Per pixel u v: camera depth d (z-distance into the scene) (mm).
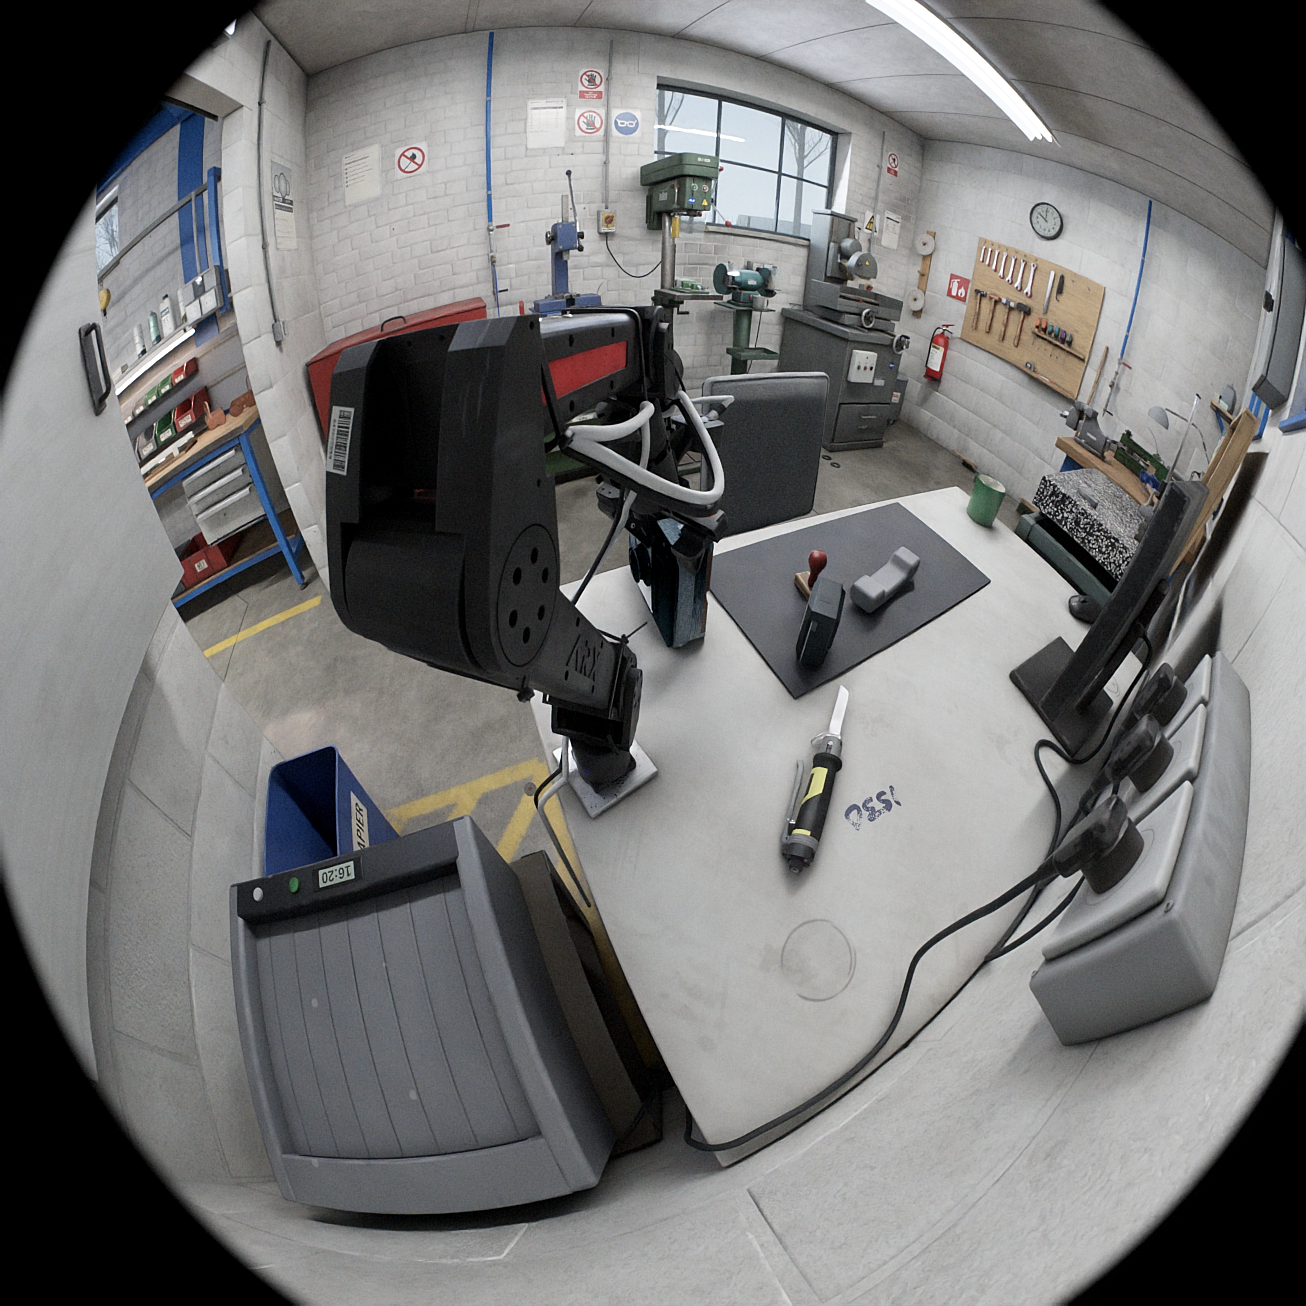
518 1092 280
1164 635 719
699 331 2678
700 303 2542
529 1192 195
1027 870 390
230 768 631
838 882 404
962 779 478
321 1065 238
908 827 441
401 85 854
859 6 603
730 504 1200
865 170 2139
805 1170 172
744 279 2212
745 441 1102
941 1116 144
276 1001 265
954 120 1418
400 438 151
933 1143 123
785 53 1240
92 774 157
